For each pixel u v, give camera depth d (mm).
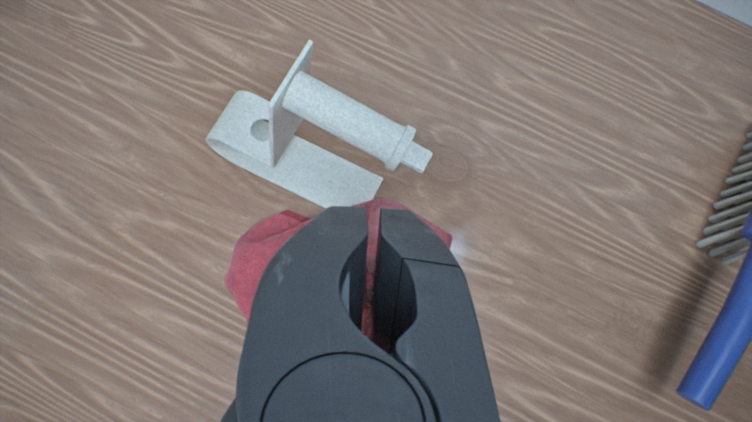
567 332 379
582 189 414
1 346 345
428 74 434
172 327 358
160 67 416
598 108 438
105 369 346
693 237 410
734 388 377
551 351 374
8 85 401
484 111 428
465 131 421
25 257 363
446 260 156
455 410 111
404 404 111
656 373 375
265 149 353
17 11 420
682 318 389
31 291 357
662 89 449
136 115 402
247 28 433
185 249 374
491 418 110
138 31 424
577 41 456
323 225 174
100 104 402
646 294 393
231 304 366
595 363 374
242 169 396
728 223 387
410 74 432
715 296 397
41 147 388
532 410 361
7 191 376
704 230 410
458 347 126
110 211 378
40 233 369
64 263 364
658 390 372
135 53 418
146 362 350
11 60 407
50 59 410
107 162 389
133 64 415
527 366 370
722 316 326
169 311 361
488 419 109
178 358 352
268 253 354
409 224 179
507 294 384
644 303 390
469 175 410
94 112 400
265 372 115
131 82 410
